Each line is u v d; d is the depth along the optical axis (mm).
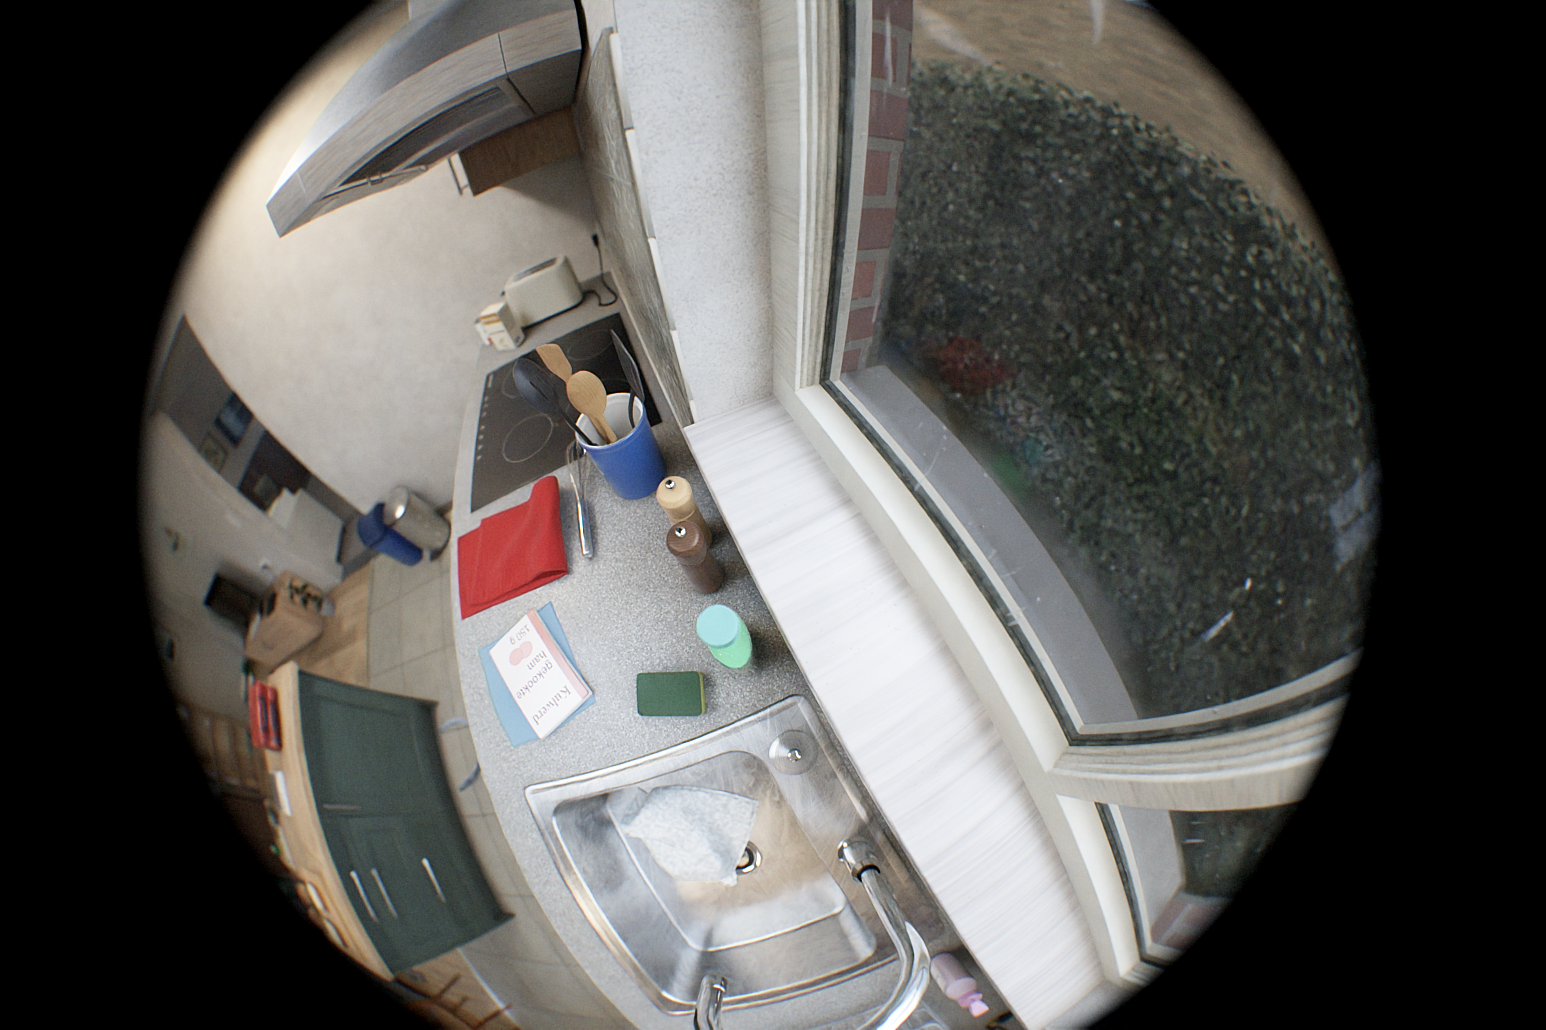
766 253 329
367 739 575
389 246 612
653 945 246
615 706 450
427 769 790
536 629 498
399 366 984
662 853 405
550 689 446
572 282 1016
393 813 457
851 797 367
